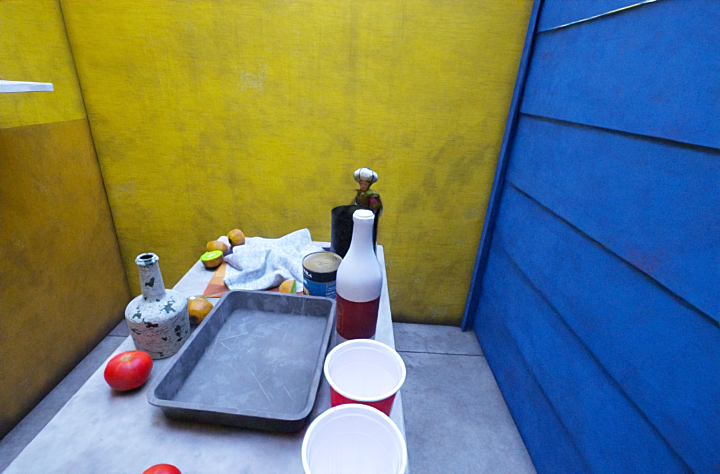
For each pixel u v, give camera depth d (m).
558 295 1.227
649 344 0.846
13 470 0.439
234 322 0.721
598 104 1.053
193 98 1.611
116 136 1.687
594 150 1.072
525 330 1.458
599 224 1.031
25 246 1.380
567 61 1.227
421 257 1.935
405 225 1.858
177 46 1.525
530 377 1.414
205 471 0.452
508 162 1.679
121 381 0.529
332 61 1.541
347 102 1.610
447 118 1.633
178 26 1.493
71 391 1.541
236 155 1.717
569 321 1.158
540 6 1.424
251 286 0.816
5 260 1.304
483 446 1.416
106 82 1.588
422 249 1.915
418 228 1.864
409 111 1.622
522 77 1.507
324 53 1.528
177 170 1.751
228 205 1.824
